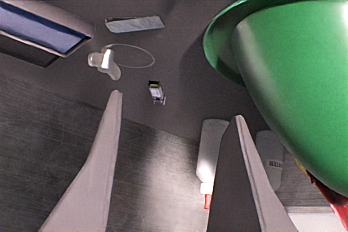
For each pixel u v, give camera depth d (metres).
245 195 0.118
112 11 0.375
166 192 0.731
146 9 0.364
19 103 0.585
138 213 0.688
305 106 0.319
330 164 0.330
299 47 0.309
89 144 0.649
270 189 0.116
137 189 0.694
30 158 0.585
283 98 0.332
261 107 0.369
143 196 0.699
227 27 0.365
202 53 0.431
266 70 0.337
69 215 0.092
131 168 0.692
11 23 0.391
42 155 0.597
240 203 0.120
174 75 0.498
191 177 0.772
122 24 0.383
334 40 0.295
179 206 0.745
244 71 0.371
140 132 0.714
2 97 0.570
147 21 0.377
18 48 0.476
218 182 0.137
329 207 0.669
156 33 0.404
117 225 0.660
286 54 0.317
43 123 0.605
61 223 0.090
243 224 0.116
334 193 0.406
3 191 0.553
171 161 0.748
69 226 0.090
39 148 0.596
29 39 0.422
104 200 0.098
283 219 0.110
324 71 0.303
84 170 0.102
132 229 0.676
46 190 0.593
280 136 0.364
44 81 0.584
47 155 0.602
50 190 0.597
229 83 0.496
